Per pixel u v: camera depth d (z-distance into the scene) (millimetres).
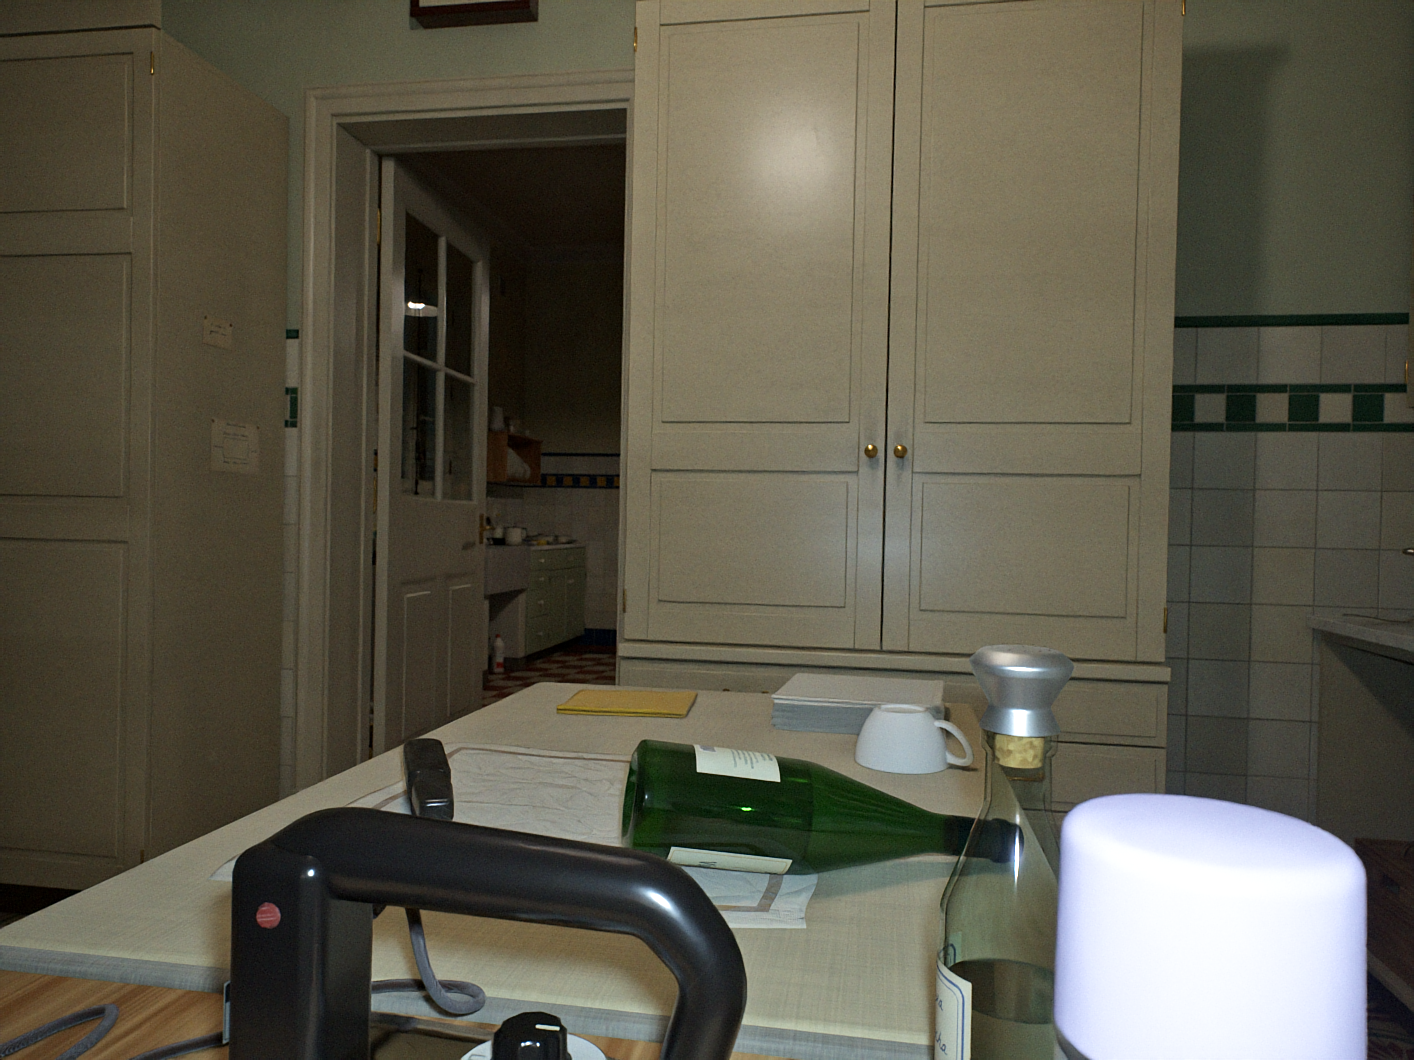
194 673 2616
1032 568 2112
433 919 612
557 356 8327
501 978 536
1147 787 2041
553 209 7238
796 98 2191
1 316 2514
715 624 2230
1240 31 2529
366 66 2947
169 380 2501
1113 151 2077
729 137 2217
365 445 3151
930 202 2143
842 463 2177
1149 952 183
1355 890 181
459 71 2896
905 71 2146
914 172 2145
